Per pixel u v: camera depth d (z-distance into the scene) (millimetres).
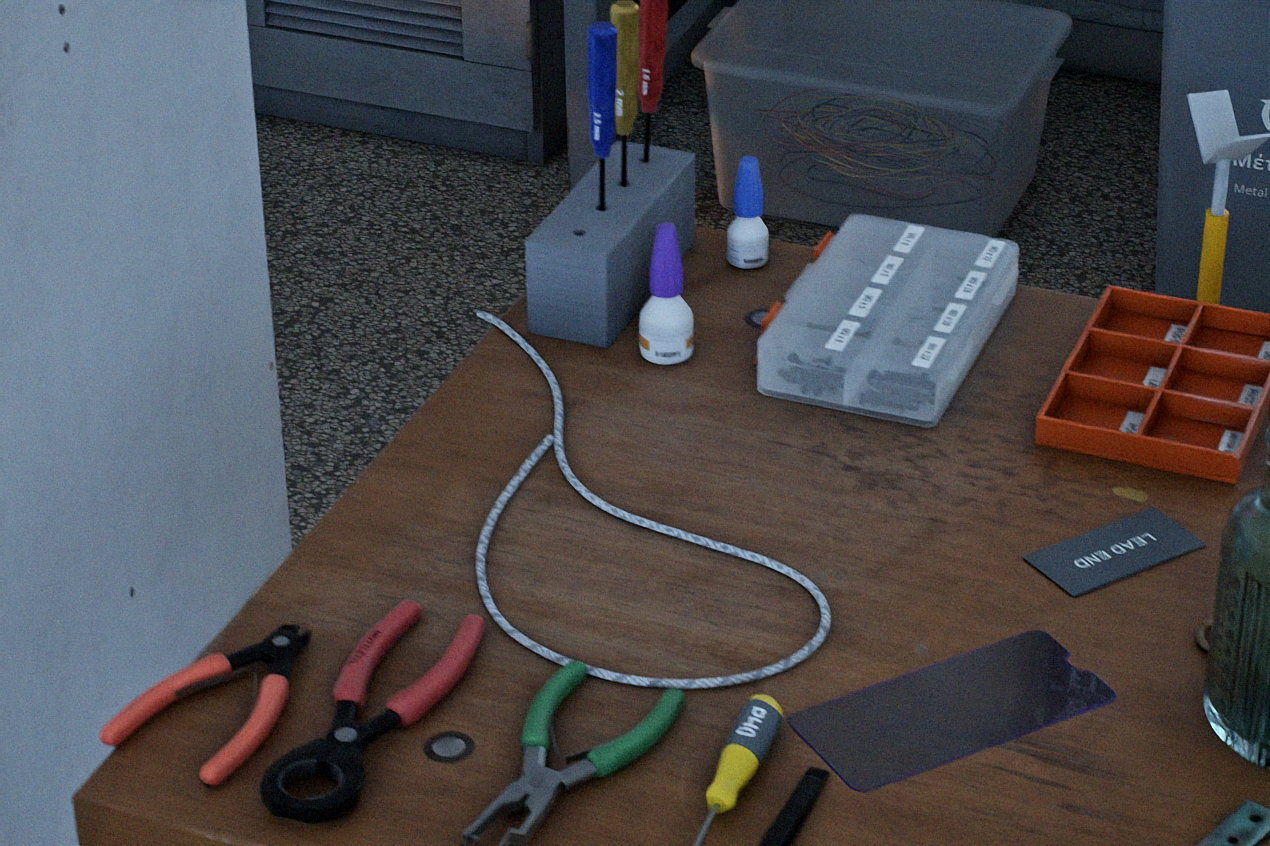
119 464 1875
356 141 3572
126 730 1384
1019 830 1326
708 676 1428
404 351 3132
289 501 2881
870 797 1347
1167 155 3044
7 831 1748
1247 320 1700
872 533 1534
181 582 2020
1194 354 1664
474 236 3356
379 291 3246
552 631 1461
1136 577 1498
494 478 1583
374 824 1333
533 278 1697
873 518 1547
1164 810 1337
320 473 2925
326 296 3238
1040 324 1723
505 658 1442
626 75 1705
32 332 1708
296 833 1328
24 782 1767
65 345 1762
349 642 1455
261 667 1437
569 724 1396
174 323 1952
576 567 1510
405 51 3482
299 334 3165
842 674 1428
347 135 3586
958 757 1371
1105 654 1441
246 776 1364
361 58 3511
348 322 3187
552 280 1693
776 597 1485
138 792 1355
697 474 1585
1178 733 1386
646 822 1333
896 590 1490
